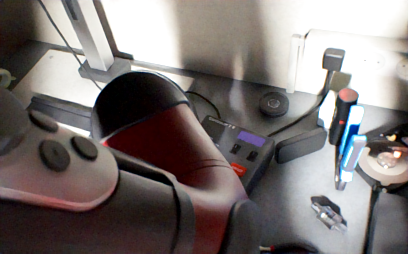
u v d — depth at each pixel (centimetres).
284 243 62.6
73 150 13.7
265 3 70.4
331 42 66.6
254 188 70.9
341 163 61.3
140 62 99.9
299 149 70.5
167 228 16.4
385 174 65.1
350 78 74.7
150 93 30.8
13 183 11.1
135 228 14.8
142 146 28.7
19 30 116.7
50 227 11.9
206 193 21.8
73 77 98.2
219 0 74.6
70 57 103.8
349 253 60.5
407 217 57.1
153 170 18.1
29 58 111.2
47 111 90.0
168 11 82.9
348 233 62.4
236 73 88.1
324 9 66.0
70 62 102.4
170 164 26.9
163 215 16.3
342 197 66.4
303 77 79.9
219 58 86.8
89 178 13.5
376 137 69.6
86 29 83.0
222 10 76.1
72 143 13.9
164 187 17.3
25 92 98.4
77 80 97.1
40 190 11.7
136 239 14.8
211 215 20.1
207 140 29.6
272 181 71.0
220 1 74.6
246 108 83.0
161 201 16.5
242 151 69.8
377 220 57.8
